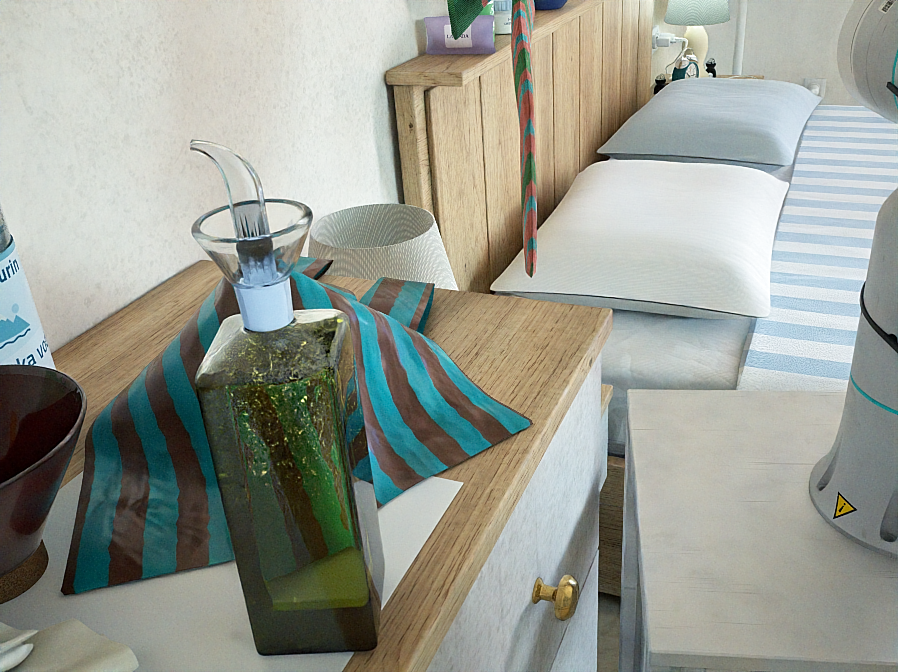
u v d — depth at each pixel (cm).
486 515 53.7
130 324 80.8
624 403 139.4
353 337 59.6
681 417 89.1
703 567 70.3
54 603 49.4
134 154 83.5
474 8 73.8
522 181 76.6
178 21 86.6
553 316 76.5
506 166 162.3
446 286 100.8
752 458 82.4
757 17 337.2
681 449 84.3
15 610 49.1
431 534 52.5
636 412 90.4
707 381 132.1
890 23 61.8
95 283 81.2
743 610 66.1
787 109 216.8
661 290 140.8
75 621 46.5
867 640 62.9
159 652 45.7
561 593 65.5
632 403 92.0
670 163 180.8
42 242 75.0
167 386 59.7
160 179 87.2
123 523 53.9
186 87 88.9
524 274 148.5
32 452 52.3
